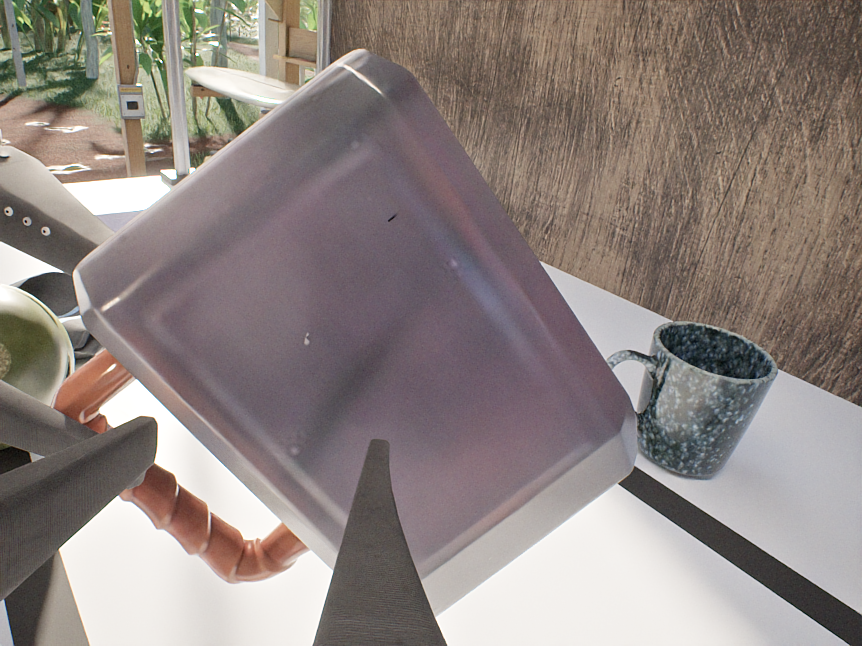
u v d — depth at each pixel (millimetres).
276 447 114
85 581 289
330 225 104
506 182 807
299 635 277
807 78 503
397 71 106
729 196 579
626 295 698
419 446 119
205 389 108
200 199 102
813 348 548
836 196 506
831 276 523
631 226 672
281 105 103
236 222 102
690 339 437
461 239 110
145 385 113
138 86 3113
